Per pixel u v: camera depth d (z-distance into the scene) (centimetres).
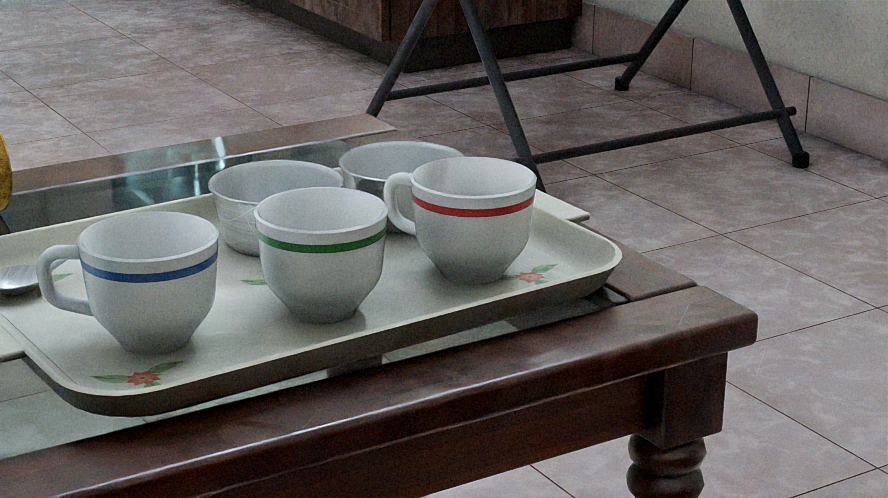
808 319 205.3
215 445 80.8
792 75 278.8
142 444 80.9
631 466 102.2
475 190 102.5
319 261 90.4
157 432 82.1
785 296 212.2
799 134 277.9
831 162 263.9
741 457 171.8
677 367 96.1
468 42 317.9
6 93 298.4
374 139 127.5
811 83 275.2
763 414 181.0
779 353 195.9
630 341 92.6
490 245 96.7
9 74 310.5
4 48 328.8
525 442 93.7
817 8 272.1
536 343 92.3
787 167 261.3
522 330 94.0
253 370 84.9
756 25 285.7
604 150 245.9
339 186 103.6
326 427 82.9
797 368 192.0
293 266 90.9
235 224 102.4
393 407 84.9
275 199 95.2
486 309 92.8
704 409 98.4
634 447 100.3
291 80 307.6
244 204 101.1
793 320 205.0
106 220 91.3
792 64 279.7
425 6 250.2
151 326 87.4
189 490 79.5
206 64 318.0
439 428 86.5
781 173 258.5
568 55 326.1
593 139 274.5
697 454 99.6
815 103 275.2
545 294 95.1
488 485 166.0
